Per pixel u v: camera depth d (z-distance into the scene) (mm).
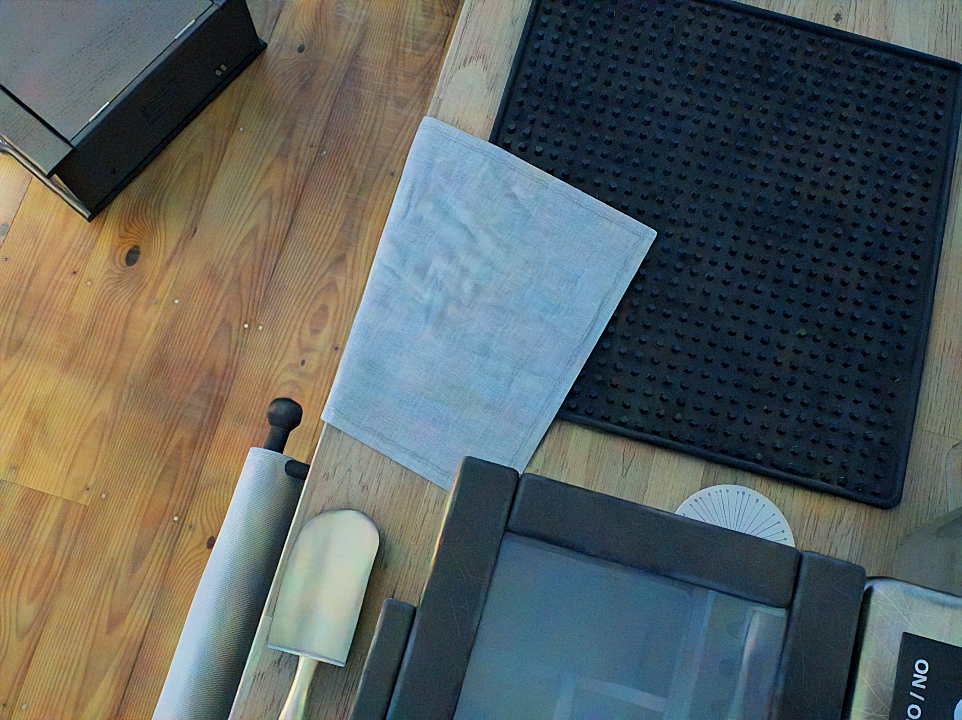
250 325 1739
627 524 453
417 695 431
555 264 791
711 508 746
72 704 1564
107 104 1607
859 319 794
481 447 760
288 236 1785
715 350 784
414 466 755
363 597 699
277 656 717
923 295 800
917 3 878
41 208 1788
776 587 447
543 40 854
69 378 1705
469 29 859
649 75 848
